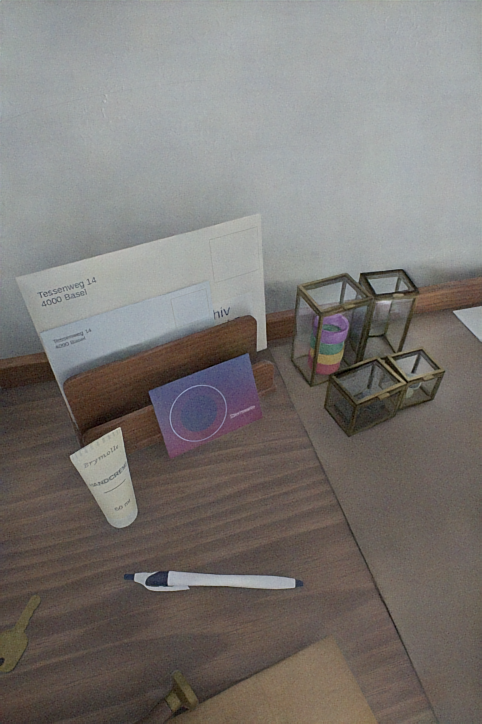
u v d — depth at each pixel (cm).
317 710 30.2
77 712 30.5
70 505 41.3
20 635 33.6
